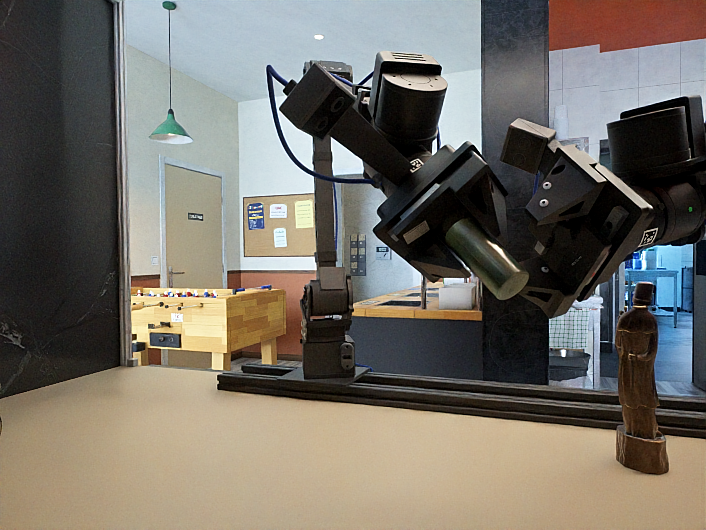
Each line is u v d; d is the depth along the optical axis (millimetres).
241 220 5665
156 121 4404
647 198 389
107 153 1156
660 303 9776
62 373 1044
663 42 4157
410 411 823
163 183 4470
